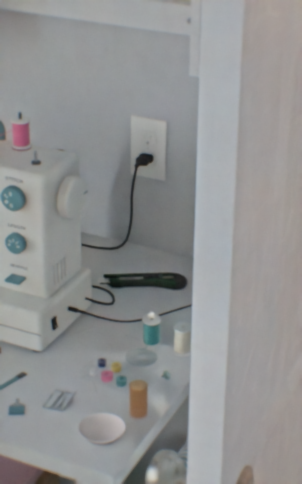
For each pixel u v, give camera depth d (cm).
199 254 88.9
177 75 181.1
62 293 167.6
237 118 82.1
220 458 97.5
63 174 160.4
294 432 126.8
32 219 159.5
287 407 120.2
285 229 104.3
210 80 81.6
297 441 129.6
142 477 225.0
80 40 186.6
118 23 180.3
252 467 109.4
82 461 142.7
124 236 200.4
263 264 97.6
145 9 176.9
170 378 160.3
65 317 169.6
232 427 98.5
